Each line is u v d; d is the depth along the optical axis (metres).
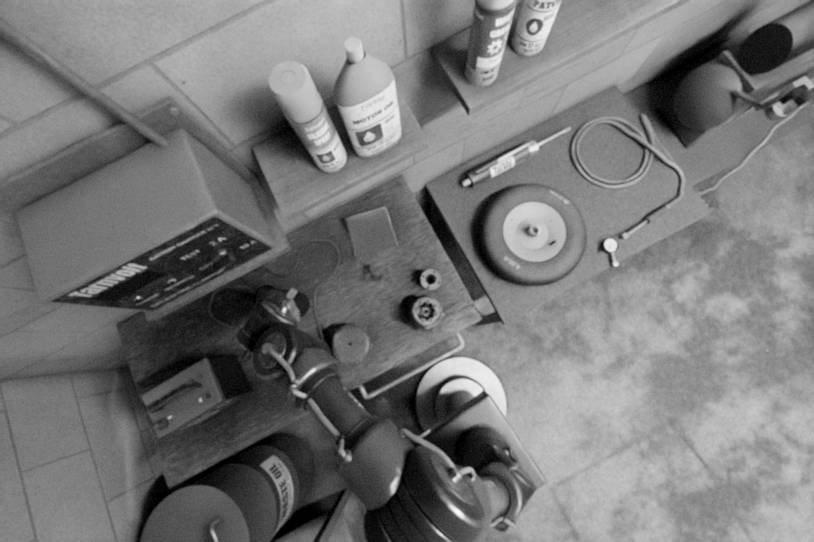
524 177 1.201
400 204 1.044
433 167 1.138
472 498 0.347
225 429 0.955
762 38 0.957
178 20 0.417
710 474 1.552
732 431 1.578
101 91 0.447
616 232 1.144
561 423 1.634
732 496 1.531
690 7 1.006
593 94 1.237
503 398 1.626
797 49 0.921
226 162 0.649
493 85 0.628
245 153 0.669
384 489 0.335
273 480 1.315
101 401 1.271
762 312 1.665
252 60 0.508
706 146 1.322
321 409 0.400
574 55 0.630
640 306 1.708
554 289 1.123
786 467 1.537
